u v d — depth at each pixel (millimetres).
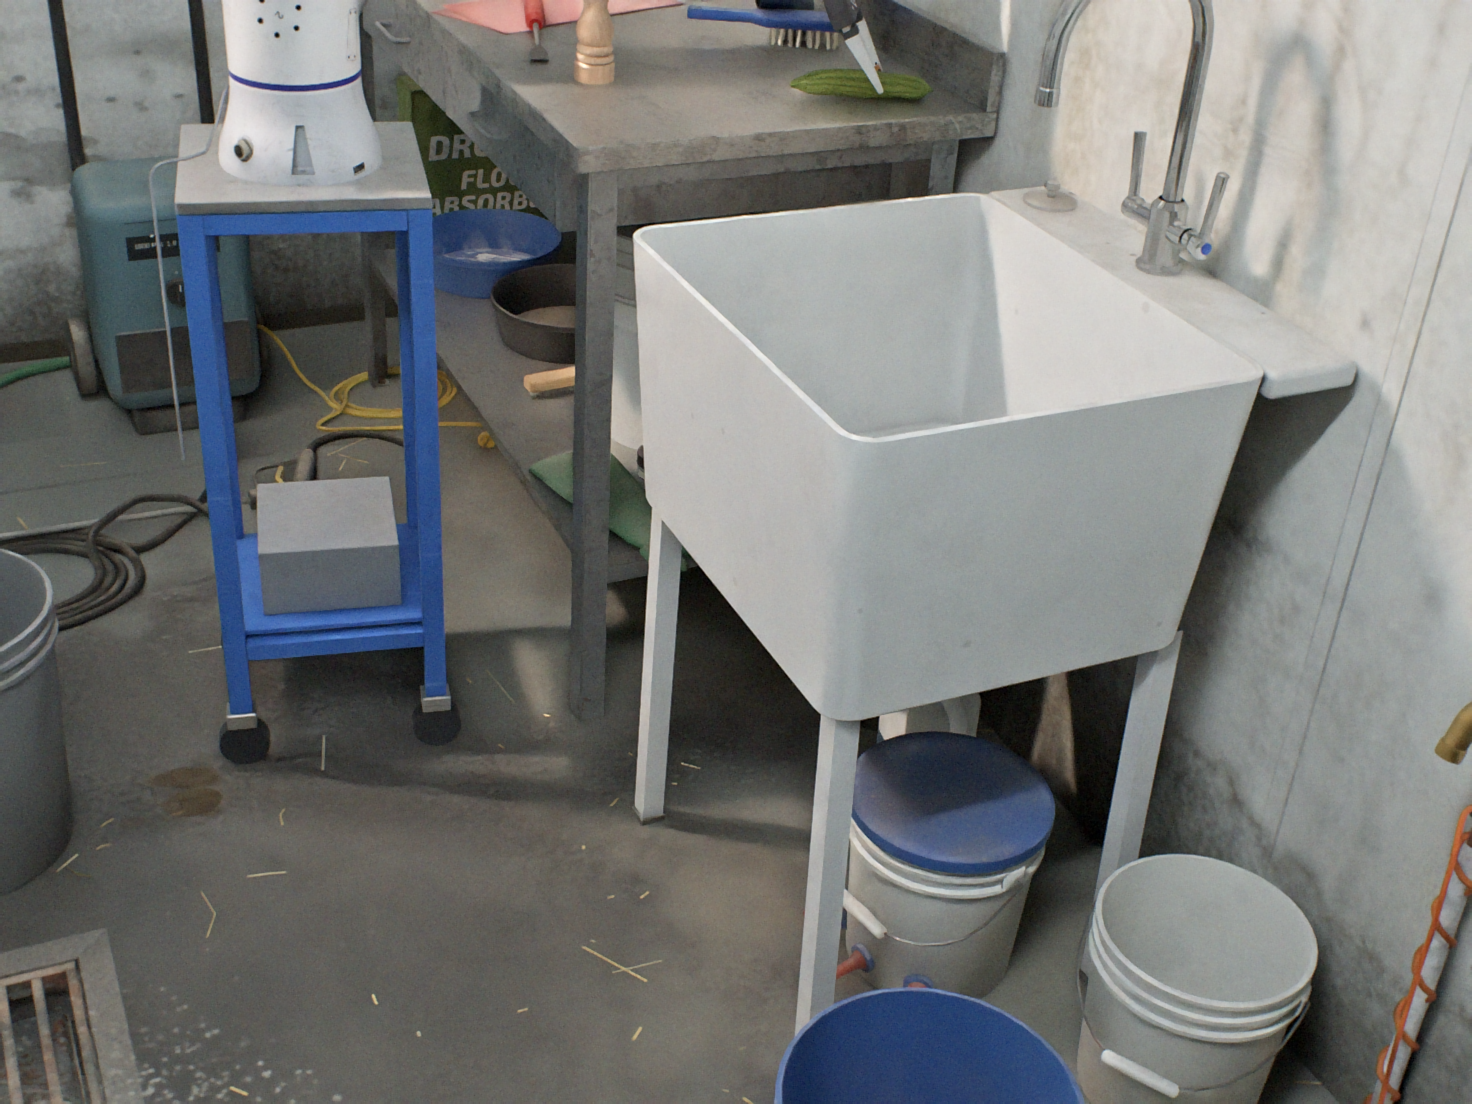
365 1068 2042
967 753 2213
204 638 2759
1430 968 1854
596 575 2515
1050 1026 2167
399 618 2451
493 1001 2144
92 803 2409
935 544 1708
